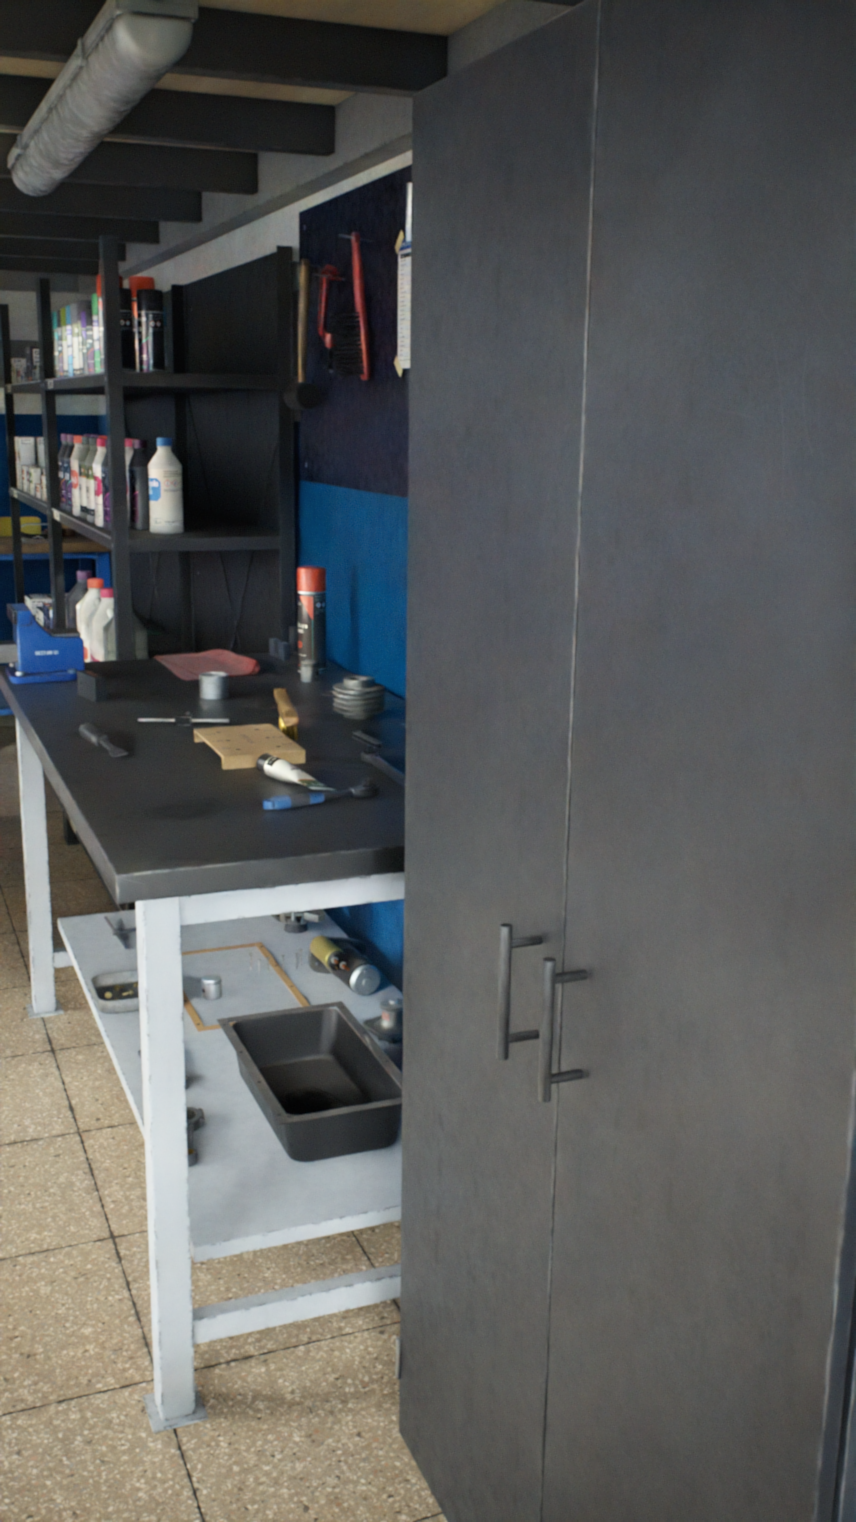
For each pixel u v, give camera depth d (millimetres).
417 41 2315
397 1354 1890
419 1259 1792
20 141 2640
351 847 1920
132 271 5117
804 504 946
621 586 1183
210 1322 2030
